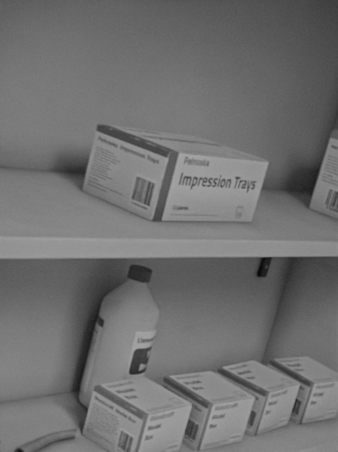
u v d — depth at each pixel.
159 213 1.128
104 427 1.302
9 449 1.232
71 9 1.193
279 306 1.798
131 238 1.013
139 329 1.370
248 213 1.273
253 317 1.754
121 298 1.370
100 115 1.295
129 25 1.272
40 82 1.201
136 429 1.266
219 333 1.694
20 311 1.325
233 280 1.664
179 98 1.394
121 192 1.149
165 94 1.370
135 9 1.269
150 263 1.486
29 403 1.382
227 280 1.651
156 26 1.308
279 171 1.641
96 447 1.302
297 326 1.773
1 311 1.299
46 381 1.416
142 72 1.321
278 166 1.634
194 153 1.138
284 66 1.543
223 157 1.183
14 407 1.356
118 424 1.286
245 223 1.268
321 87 1.638
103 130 1.161
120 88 1.303
